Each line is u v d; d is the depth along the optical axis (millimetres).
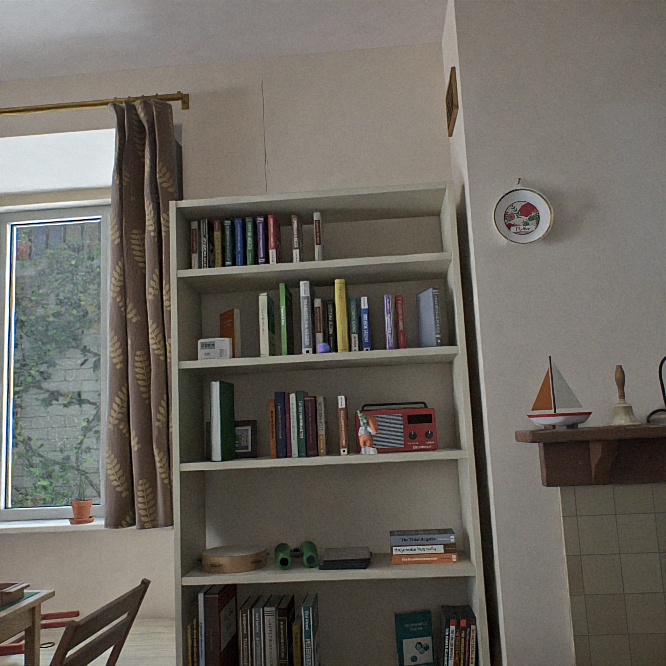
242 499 2177
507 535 1763
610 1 1946
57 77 2440
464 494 1980
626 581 1706
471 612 1916
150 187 2203
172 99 2305
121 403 2159
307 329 2007
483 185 1900
